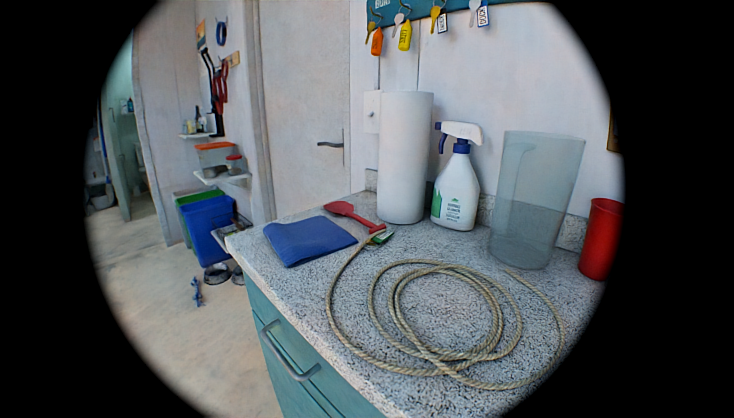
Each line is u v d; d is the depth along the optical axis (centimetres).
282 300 31.4
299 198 126.5
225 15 129.2
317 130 102.2
